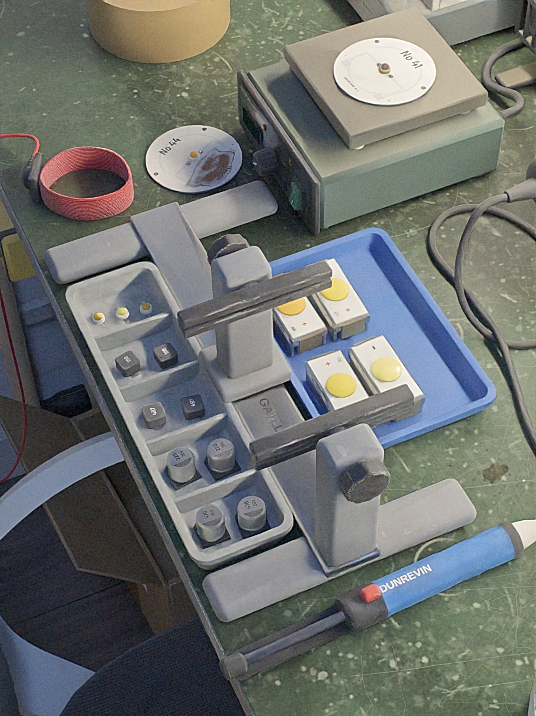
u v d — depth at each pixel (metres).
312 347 0.889
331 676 0.759
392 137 0.945
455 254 0.949
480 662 0.763
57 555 1.677
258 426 0.840
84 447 0.987
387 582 0.771
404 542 0.794
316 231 0.951
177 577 1.428
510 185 0.989
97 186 0.995
